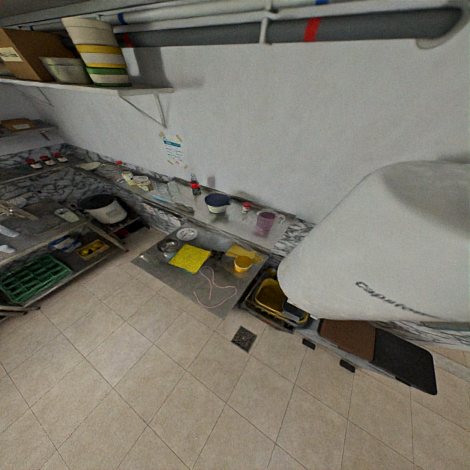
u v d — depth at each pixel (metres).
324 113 0.469
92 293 1.859
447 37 0.296
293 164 0.635
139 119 0.854
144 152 1.070
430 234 0.230
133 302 1.798
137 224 2.546
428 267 0.246
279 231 0.788
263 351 1.509
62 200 1.866
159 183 1.230
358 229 0.327
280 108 0.511
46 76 0.683
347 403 1.282
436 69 0.329
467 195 0.258
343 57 0.374
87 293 1.858
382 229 0.281
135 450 1.102
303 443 1.139
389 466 1.080
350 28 0.317
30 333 1.569
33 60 0.638
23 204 1.627
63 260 1.963
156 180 1.262
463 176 0.308
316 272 0.488
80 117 1.116
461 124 0.367
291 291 0.687
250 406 1.259
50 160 1.481
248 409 1.248
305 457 1.097
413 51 0.326
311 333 1.312
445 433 1.185
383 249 0.289
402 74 0.353
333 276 0.428
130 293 1.869
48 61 0.571
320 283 0.489
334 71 0.397
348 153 0.517
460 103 0.347
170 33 0.464
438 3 0.280
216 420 1.205
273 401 1.281
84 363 1.419
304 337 1.597
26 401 1.251
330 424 1.203
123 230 2.407
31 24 0.718
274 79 0.464
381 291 0.338
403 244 0.259
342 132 0.483
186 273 1.196
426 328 1.071
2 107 1.234
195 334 1.594
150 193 1.002
